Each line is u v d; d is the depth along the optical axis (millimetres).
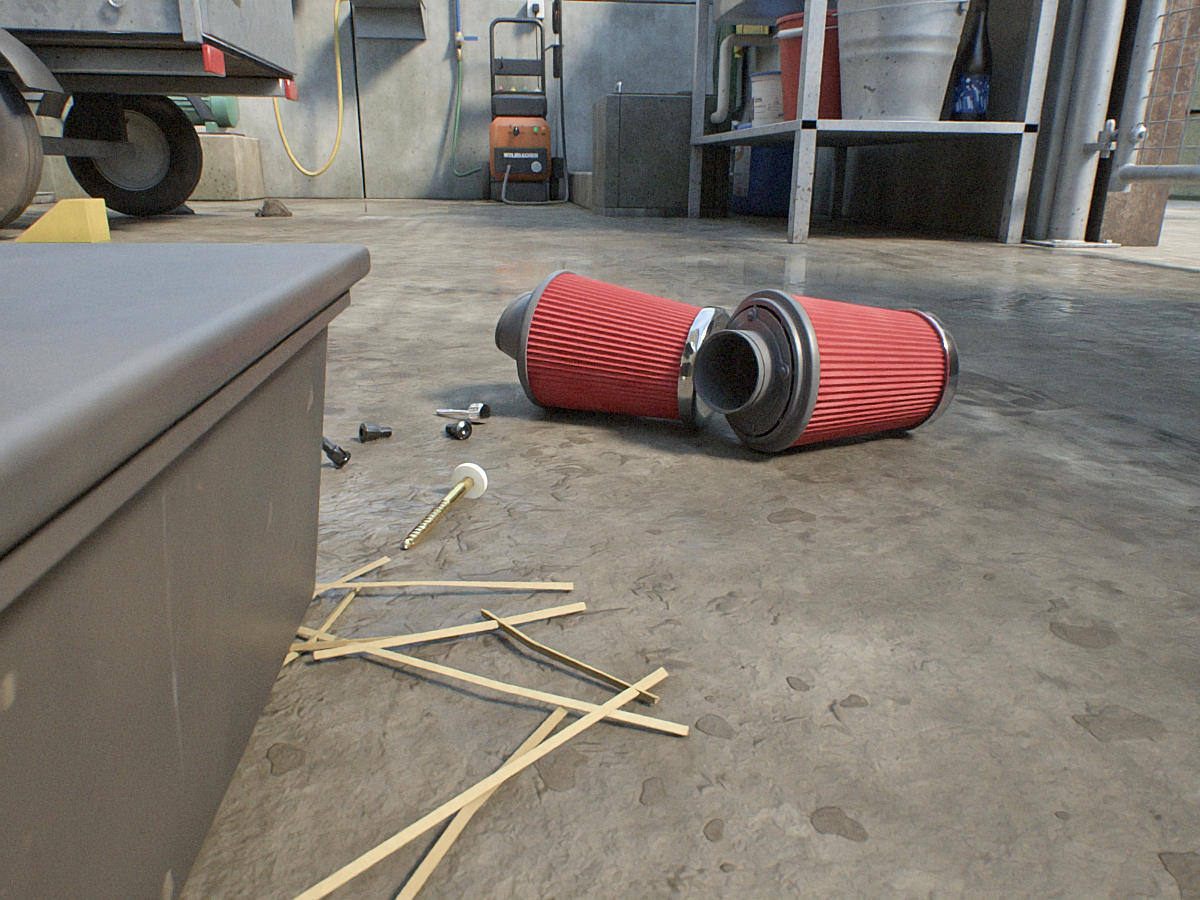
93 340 130
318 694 254
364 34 4393
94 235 1792
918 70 1874
